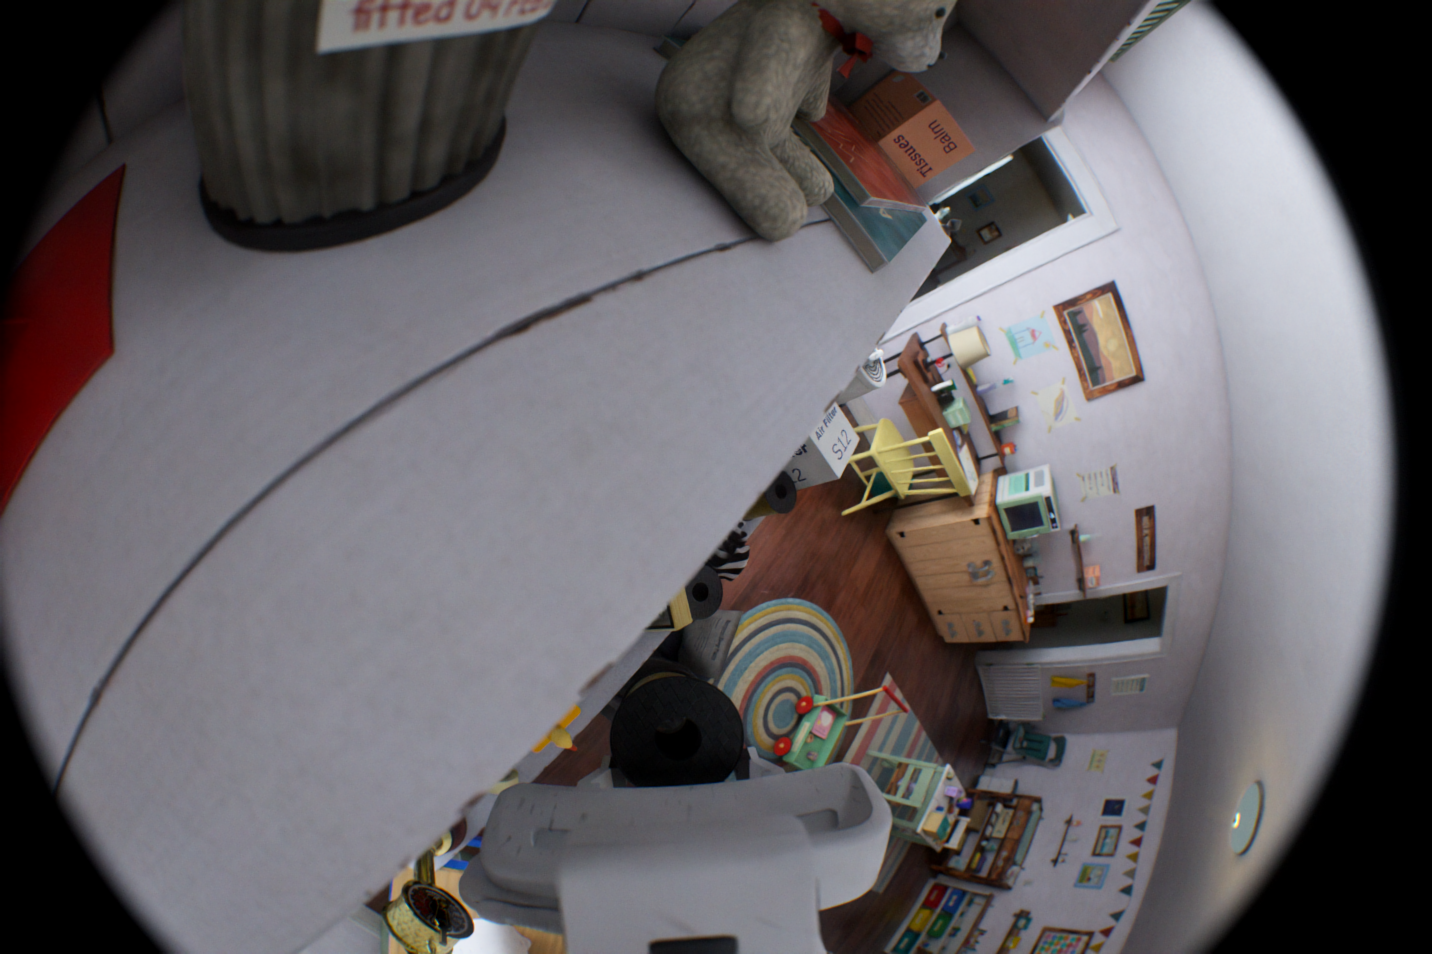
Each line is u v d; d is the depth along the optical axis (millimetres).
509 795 157
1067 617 3252
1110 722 2261
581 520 91
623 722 209
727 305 136
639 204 126
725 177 139
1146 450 1366
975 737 3160
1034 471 1937
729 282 140
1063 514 1995
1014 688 3087
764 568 1969
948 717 2820
